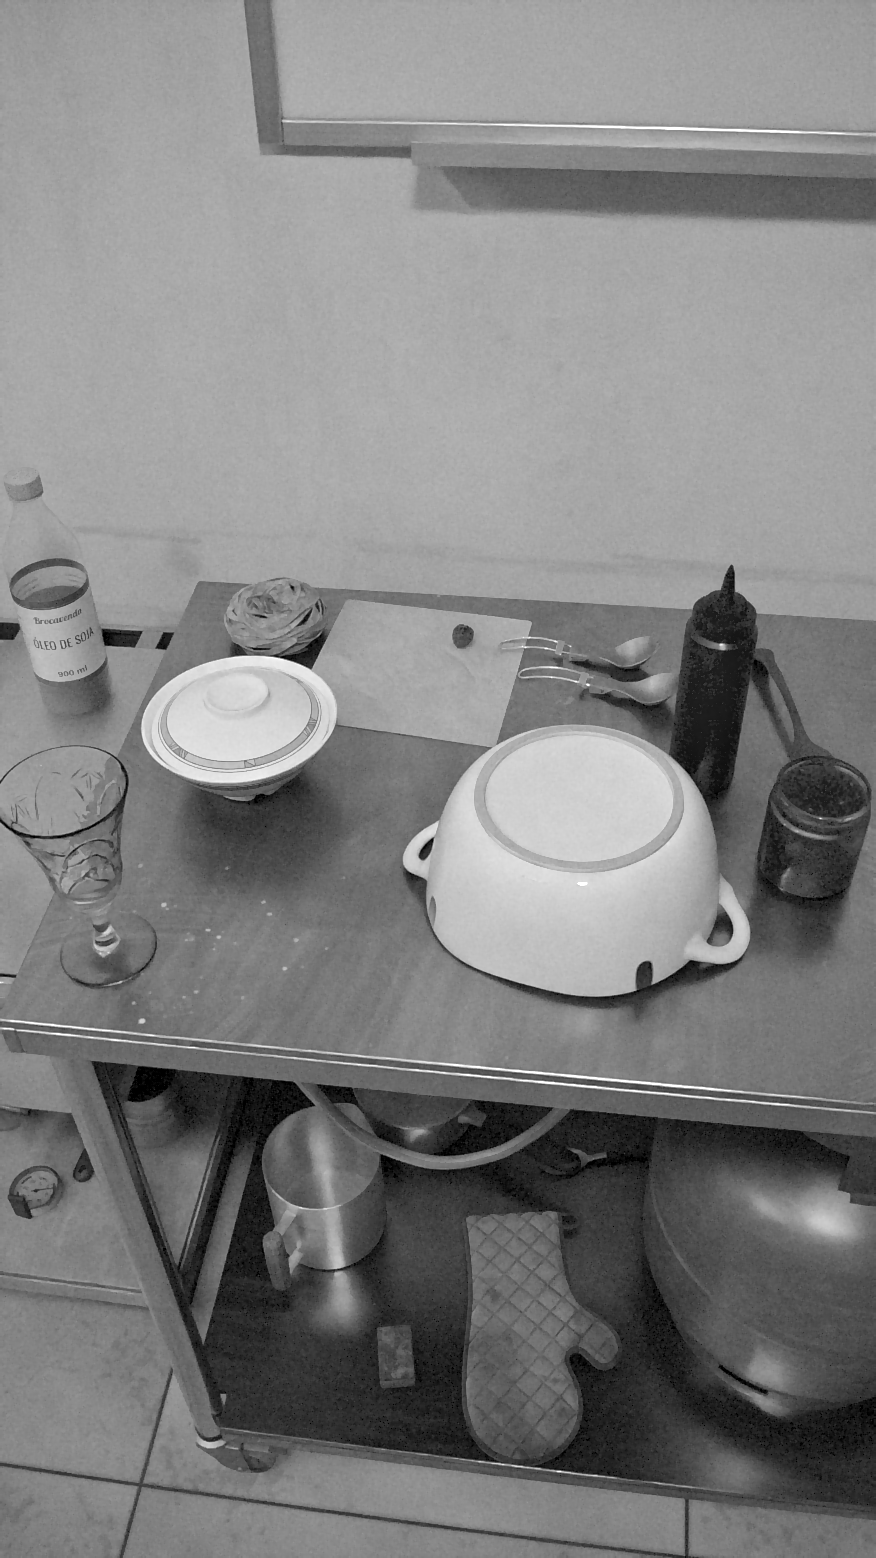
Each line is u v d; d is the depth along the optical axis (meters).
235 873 1.029
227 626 1.234
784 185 1.089
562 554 1.366
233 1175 1.877
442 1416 1.459
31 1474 1.578
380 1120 1.653
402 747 1.135
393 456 1.313
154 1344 1.696
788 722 1.149
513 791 0.949
